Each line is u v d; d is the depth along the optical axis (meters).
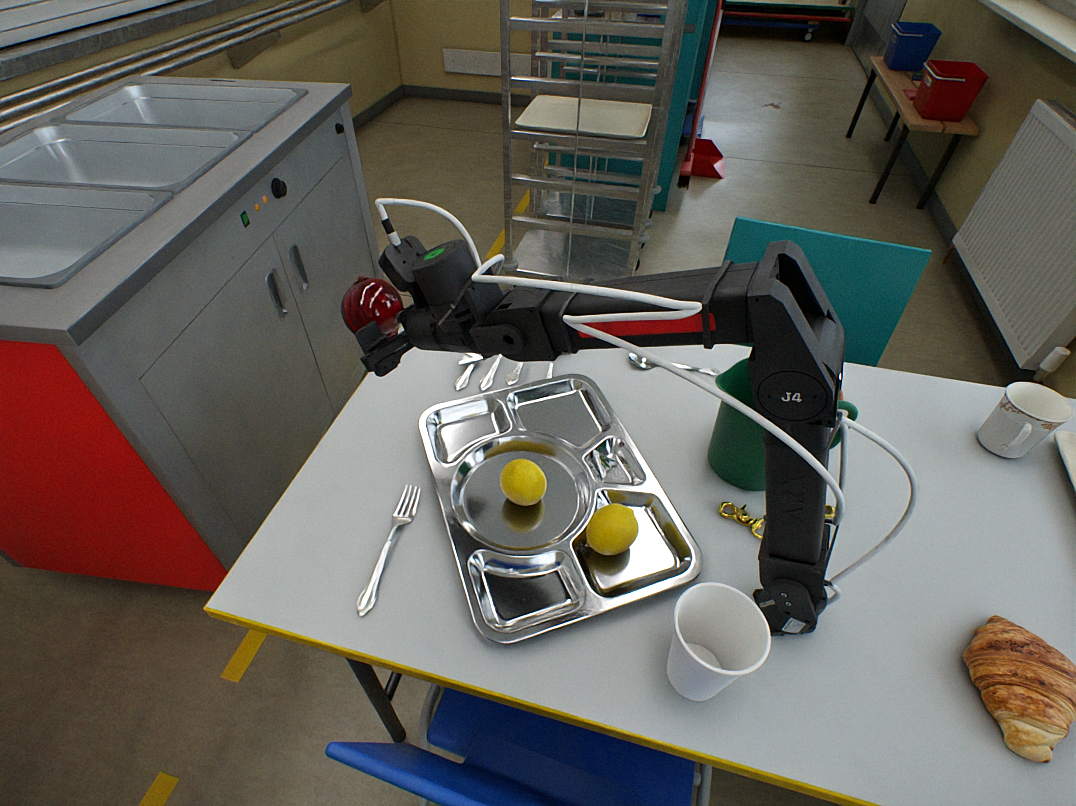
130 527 1.179
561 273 2.299
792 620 0.620
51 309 0.805
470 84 4.247
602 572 0.705
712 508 0.776
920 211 3.018
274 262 1.311
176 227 0.980
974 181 2.634
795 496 0.507
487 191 3.198
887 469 0.824
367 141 3.747
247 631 1.399
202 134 1.299
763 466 0.750
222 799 1.152
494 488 0.796
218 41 2.432
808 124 3.973
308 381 1.533
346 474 0.818
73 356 0.813
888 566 0.713
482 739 0.815
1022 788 0.544
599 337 0.468
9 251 1.179
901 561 0.718
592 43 2.170
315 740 1.228
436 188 3.227
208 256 1.079
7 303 0.816
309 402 1.550
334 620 0.663
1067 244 1.805
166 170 1.369
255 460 1.307
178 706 1.277
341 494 0.793
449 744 0.820
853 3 5.320
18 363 0.844
